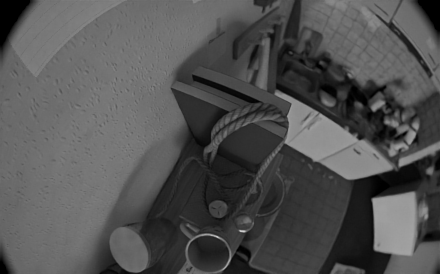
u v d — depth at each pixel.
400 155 0.787
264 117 0.156
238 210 0.293
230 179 0.362
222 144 0.288
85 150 0.118
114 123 0.145
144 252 0.178
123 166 0.192
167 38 0.146
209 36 0.216
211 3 0.160
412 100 0.571
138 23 0.098
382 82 0.768
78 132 0.102
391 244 0.883
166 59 0.168
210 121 0.220
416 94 0.487
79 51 0.063
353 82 1.029
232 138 0.236
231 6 0.204
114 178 0.181
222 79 0.198
